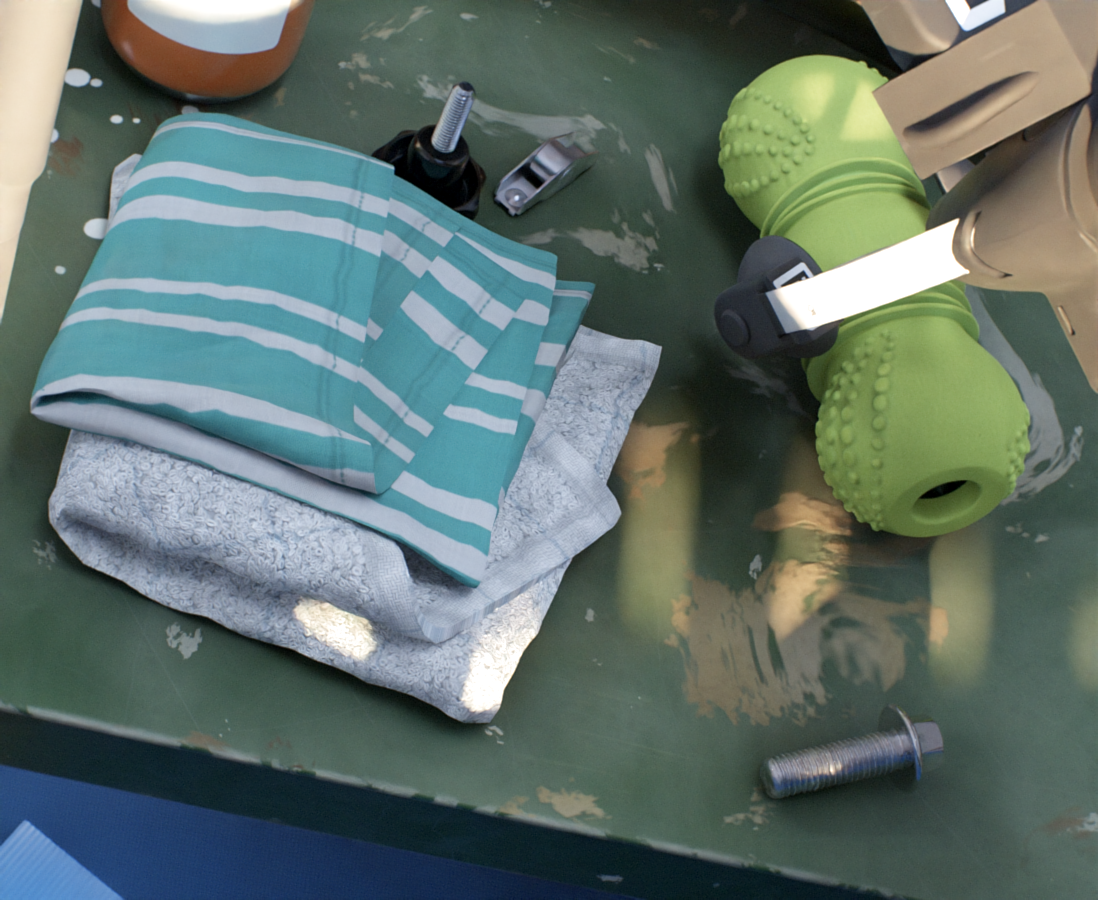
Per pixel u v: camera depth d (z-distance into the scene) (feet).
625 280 2.600
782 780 2.232
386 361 2.279
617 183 2.685
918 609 2.452
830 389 2.438
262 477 2.126
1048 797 2.360
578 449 2.359
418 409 2.271
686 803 2.228
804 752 2.256
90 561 2.159
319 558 2.115
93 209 2.433
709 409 2.527
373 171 2.434
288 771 2.127
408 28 2.731
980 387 2.369
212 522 2.114
